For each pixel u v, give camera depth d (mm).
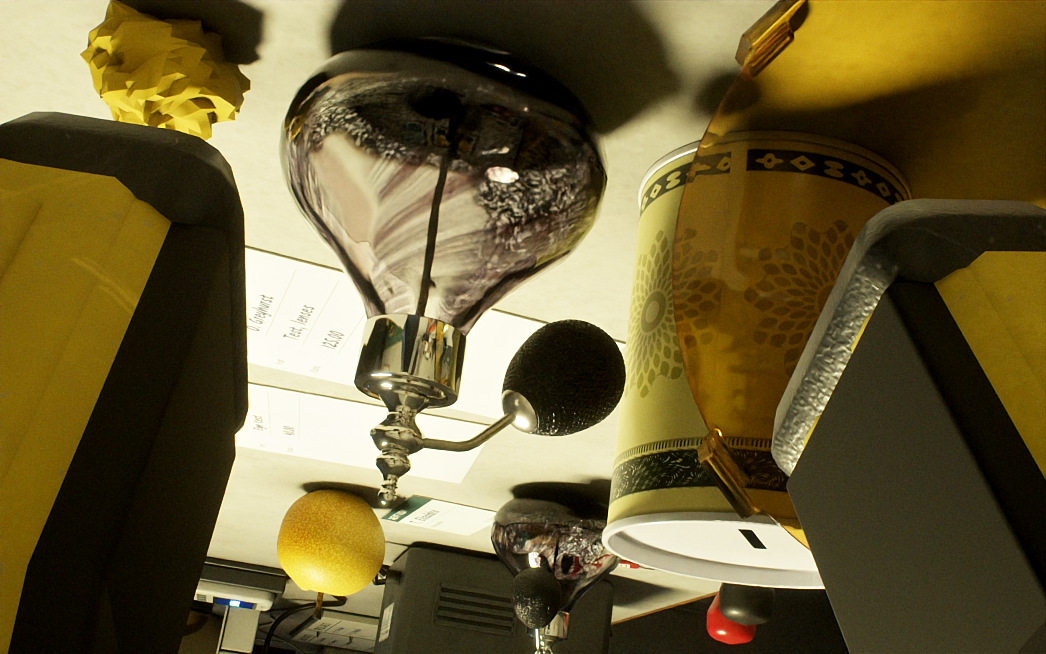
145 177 58
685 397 320
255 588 1256
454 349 302
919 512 61
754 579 375
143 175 58
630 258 432
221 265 58
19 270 52
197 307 55
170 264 56
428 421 661
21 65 358
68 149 58
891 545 64
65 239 54
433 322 299
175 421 53
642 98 332
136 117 325
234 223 61
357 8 310
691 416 316
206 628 1764
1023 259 65
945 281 64
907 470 62
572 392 320
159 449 51
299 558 825
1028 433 57
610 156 365
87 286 53
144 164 58
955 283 64
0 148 58
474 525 917
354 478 823
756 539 380
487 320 505
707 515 302
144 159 58
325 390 635
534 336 331
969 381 59
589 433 648
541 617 716
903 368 62
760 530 327
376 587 1313
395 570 1028
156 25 312
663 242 348
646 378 334
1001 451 56
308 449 757
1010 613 54
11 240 53
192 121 320
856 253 68
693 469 310
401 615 990
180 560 59
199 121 321
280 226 444
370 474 805
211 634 1763
